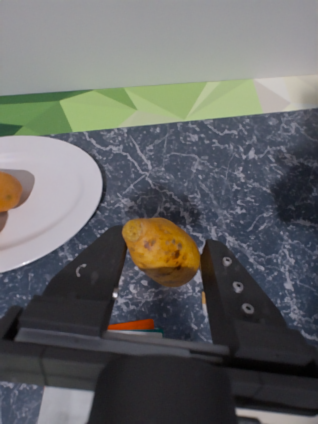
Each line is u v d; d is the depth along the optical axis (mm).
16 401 295
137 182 433
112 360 86
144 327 341
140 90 527
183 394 67
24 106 475
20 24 370
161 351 93
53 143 416
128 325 340
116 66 473
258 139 506
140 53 458
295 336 101
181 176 449
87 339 92
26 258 337
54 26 383
